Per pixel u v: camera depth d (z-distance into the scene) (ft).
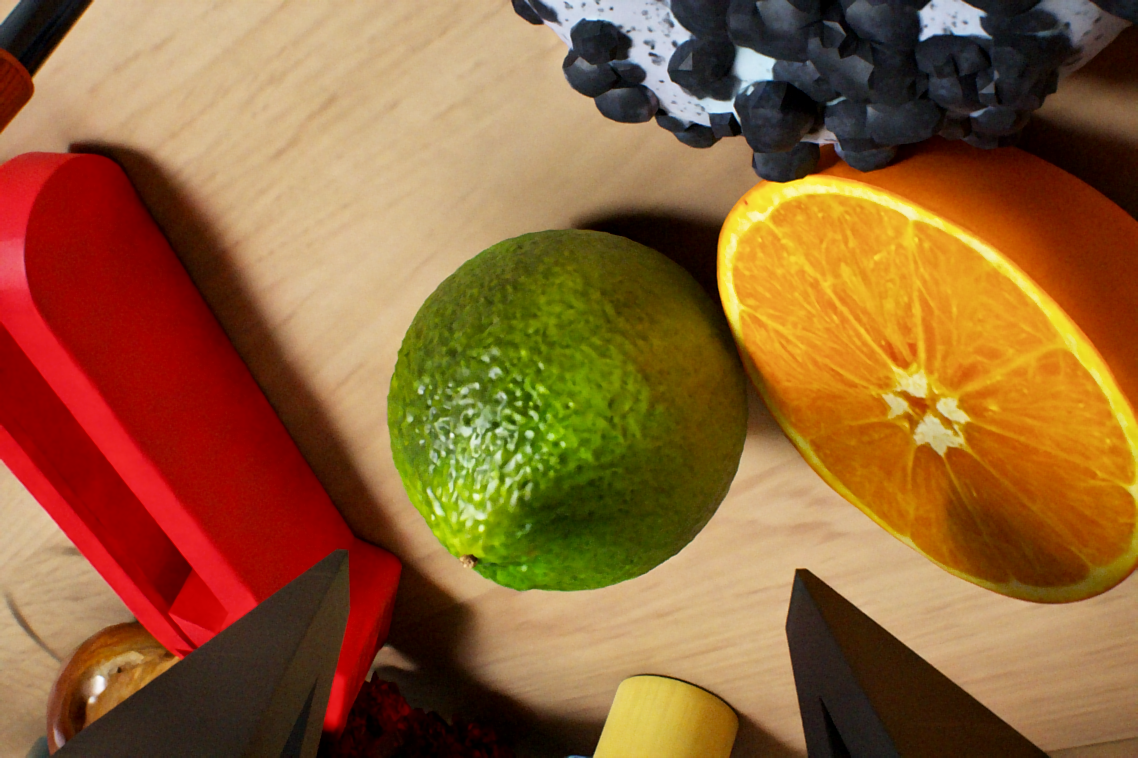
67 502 1.126
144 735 0.523
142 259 0.983
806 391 0.753
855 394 0.722
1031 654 1.038
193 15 0.820
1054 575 0.694
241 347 1.084
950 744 0.545
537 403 0.721
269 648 0.586
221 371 1.072
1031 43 0.518
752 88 0.583
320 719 0.644
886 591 1.039
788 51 0.560
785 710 1.239
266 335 1.059
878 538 0.990
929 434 0.699
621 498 0.732
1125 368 0.584
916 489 0.735
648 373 0.731
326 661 0.645
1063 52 0.525
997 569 0.726
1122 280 0.597
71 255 0.924
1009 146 0.649
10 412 1.063
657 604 1.170
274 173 0.908
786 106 0.572
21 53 0.508
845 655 0.604
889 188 0.611
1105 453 0.617
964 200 0.600
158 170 0.947
